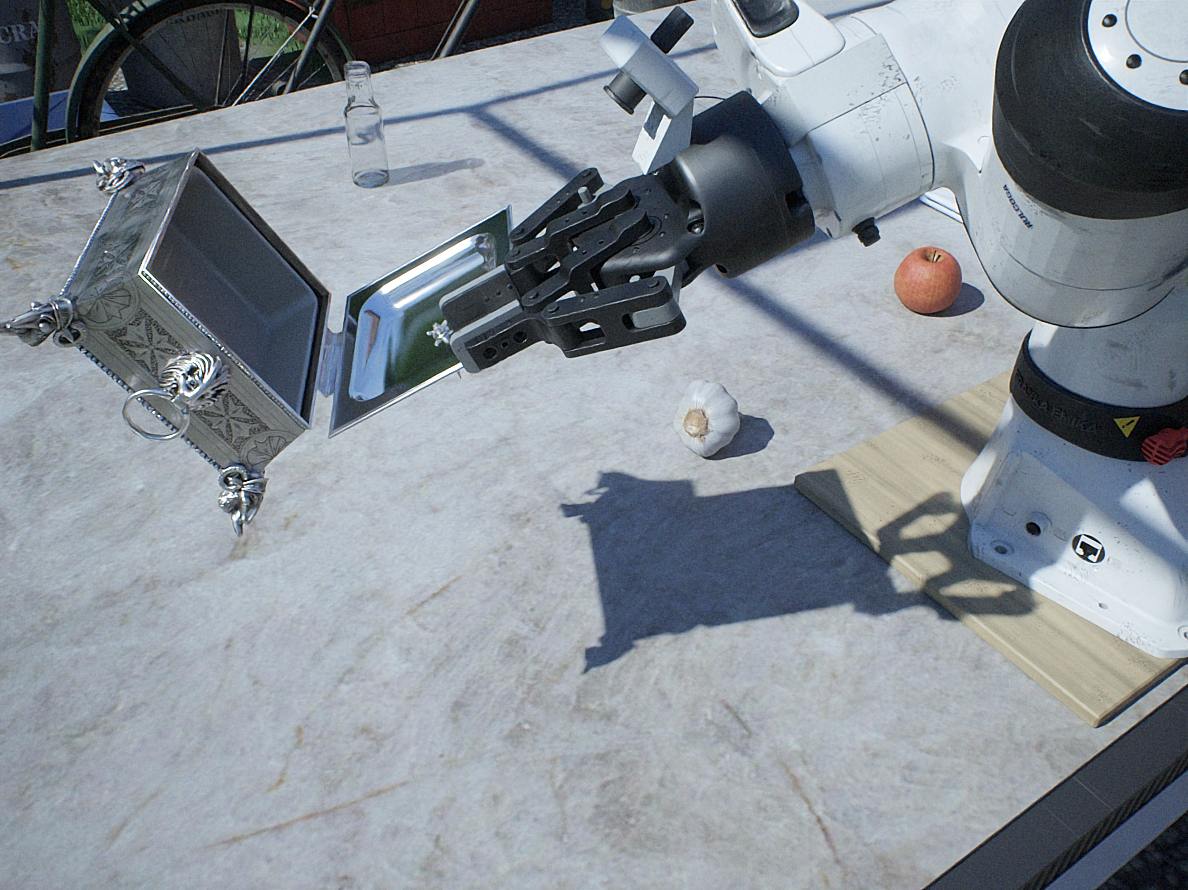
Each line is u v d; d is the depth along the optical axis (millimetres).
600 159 1359
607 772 682
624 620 778
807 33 476
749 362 1023
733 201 477
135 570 813
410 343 597
